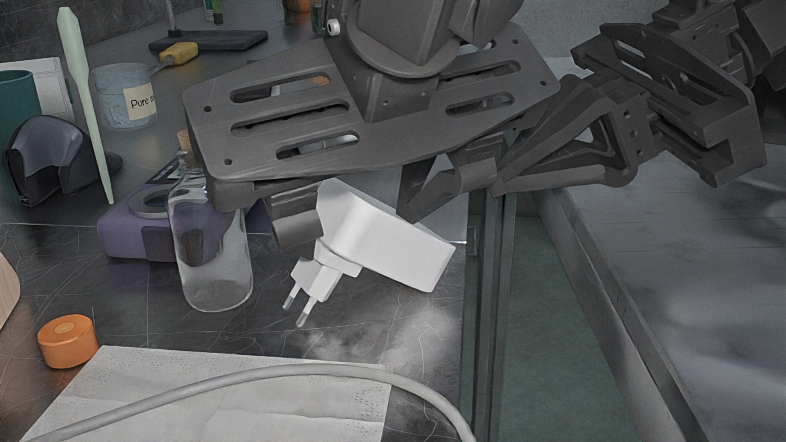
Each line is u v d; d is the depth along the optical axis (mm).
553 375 1635
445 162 554
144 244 394
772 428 216
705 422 219
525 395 1570
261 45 1067
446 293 365
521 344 1754
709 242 336
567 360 1687
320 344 324
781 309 279
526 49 271
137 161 574
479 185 289
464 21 199
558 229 431
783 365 245
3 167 568
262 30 1134
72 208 484
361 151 229
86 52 1051
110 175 544
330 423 273
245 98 558
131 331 338
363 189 504
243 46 1028
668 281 302
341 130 232
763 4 301
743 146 274
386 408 280
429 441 263
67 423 276
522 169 341
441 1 185
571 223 389
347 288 372
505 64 268
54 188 511
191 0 1494
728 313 278
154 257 397
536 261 2163
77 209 482
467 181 284
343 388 293
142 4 1275
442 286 372
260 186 231
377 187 507
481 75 279
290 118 249
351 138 546
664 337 263
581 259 375
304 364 300
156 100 763
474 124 245
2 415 282
